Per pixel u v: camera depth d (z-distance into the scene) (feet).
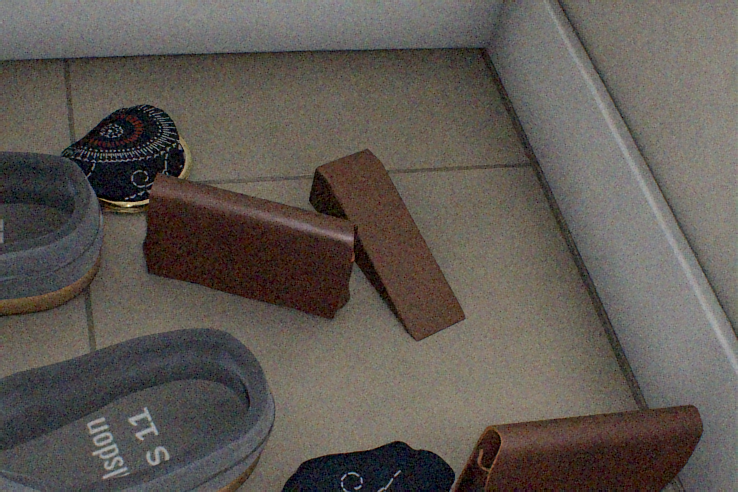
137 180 2.064
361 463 1.731
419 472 1.748
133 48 2.328
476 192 2.272
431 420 1.889
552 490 1.703
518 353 2.019
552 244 2.216
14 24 2.197
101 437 1.697
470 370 1.973
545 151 2.320
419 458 1.761
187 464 1.547
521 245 2.198
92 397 1.684
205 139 2.228
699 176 1.838
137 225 2.050
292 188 2.184
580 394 1.983
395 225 2.075
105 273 1.964
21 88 2.228
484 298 2.090
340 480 1.707
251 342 1.926
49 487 1.439
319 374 1.908
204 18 2.311
